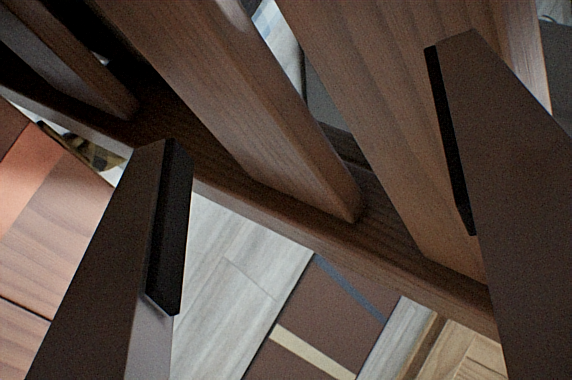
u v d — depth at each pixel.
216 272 1.631
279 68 0.438
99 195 0.595
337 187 0.541
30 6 0.601
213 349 1.730
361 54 0.311
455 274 0.536
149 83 0.751
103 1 0.440
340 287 2.125
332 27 0.304
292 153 0.500
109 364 0.101
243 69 0.414
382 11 0.271
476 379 2.622
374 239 0.573
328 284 2.060
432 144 0.353
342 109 0.378
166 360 0.109
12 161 0.518
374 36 0.291
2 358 0.576
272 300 1.862
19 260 0.555
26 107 0.884
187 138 0.694
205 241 1.560
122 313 0.106
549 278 0.081
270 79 0.434
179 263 0.117
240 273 1.706
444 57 0.111
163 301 0.110
